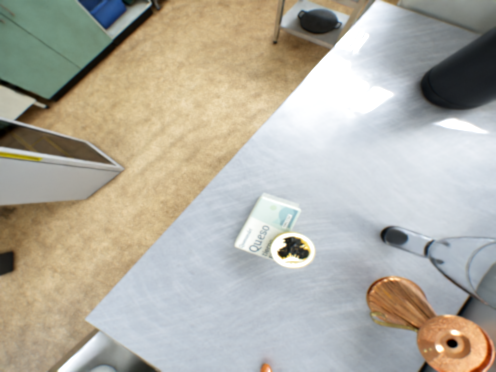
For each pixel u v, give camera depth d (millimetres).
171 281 322
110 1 1271
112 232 1221
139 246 1198
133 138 1328
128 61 1440
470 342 217
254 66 1388
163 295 319
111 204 1253
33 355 1115
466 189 328
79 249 1211
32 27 1018
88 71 1427
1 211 1276
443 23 386
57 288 1175
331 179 341
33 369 1102
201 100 1358
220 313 310
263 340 301
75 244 1217
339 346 295
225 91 1362
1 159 672
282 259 245
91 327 1128
